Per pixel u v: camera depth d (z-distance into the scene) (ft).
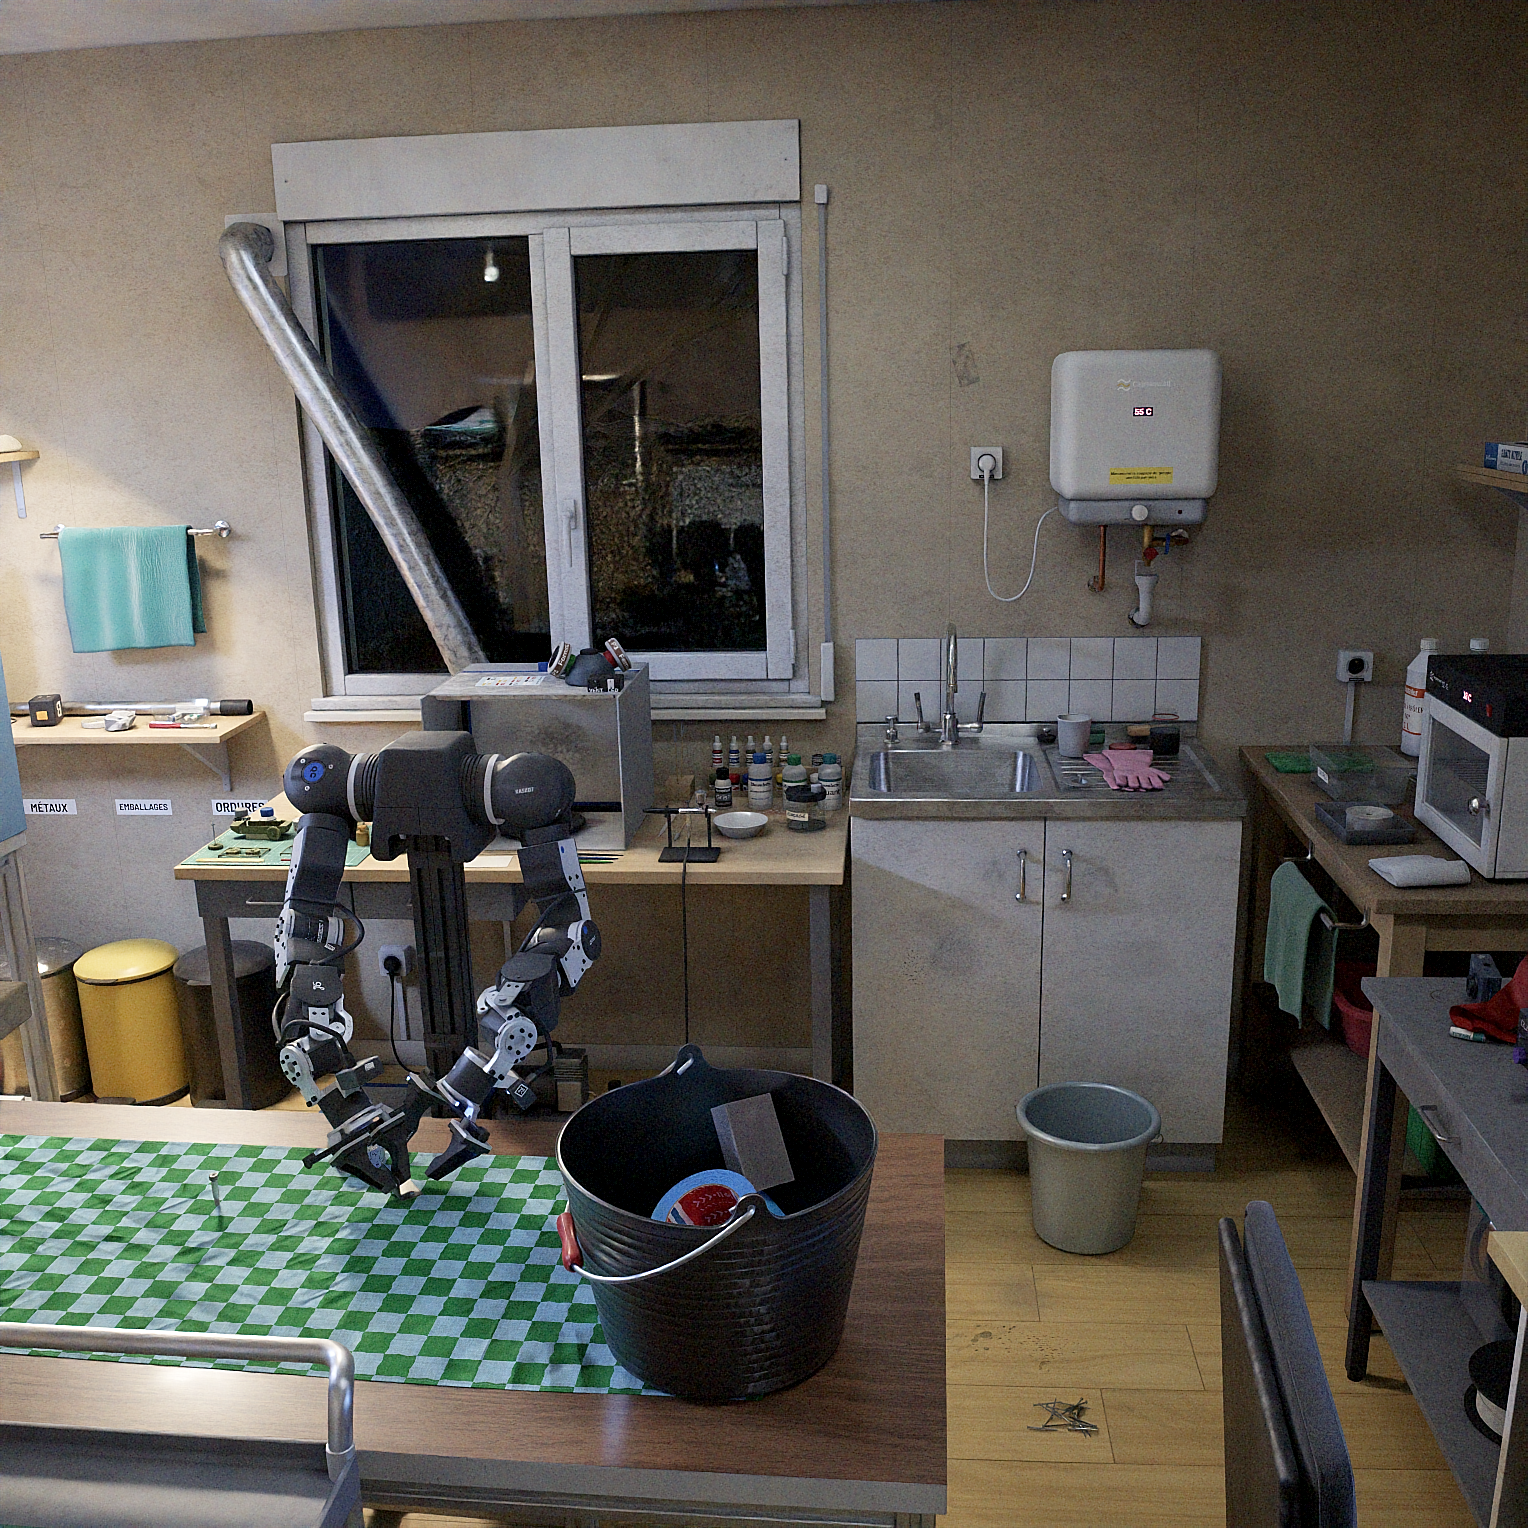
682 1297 4.690
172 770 12.484
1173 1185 10.749
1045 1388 8.627
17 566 12.153
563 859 6.855
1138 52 10.485
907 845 10.277
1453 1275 9.556
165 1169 6.415
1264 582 11.337
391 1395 4.947
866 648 11.690
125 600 11.850
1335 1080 10.120
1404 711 11.197
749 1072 5.594
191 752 11.835
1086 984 10.419
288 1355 4.404
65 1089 12.347
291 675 12.185
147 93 11.126
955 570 11.516
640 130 10.849
